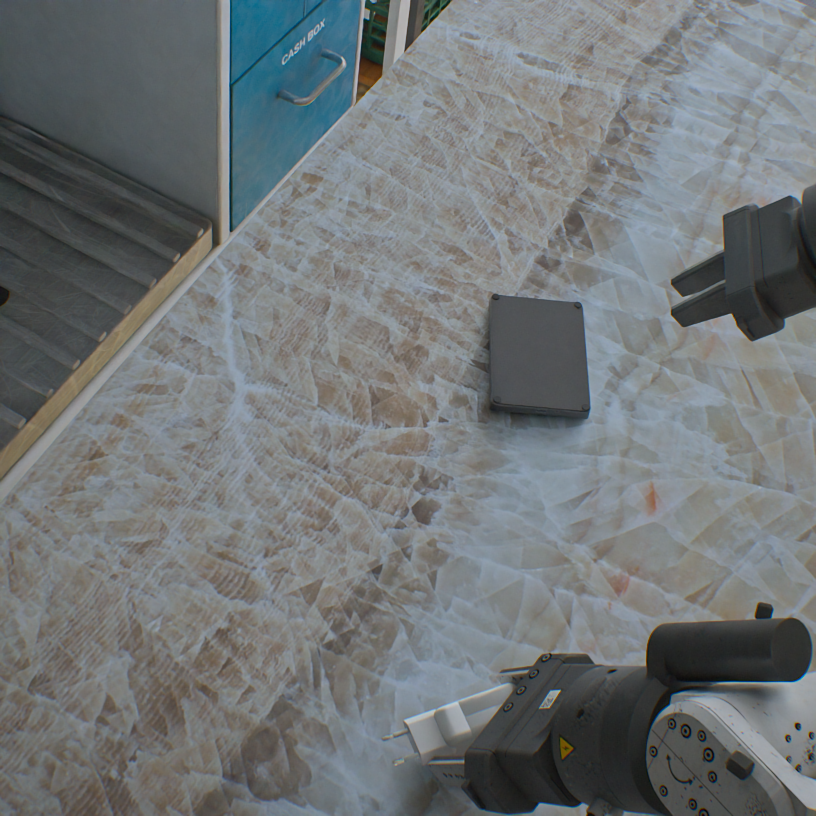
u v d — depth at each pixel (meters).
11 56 1.466
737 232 1.016
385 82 1.363
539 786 0.775
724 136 1.359
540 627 0.987
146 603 0.971
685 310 1.036
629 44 1.442
